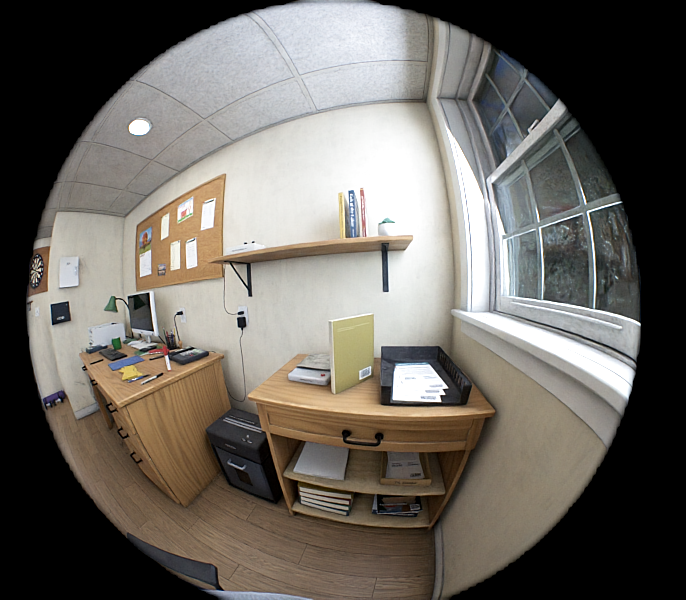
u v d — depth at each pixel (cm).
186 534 40.4
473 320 51.9
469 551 22.0
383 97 68.2
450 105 49.7
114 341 99.3
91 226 100.9
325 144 84.1
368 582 30.1
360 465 69.3
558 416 18.0
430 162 73.6
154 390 61.8
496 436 37.2
